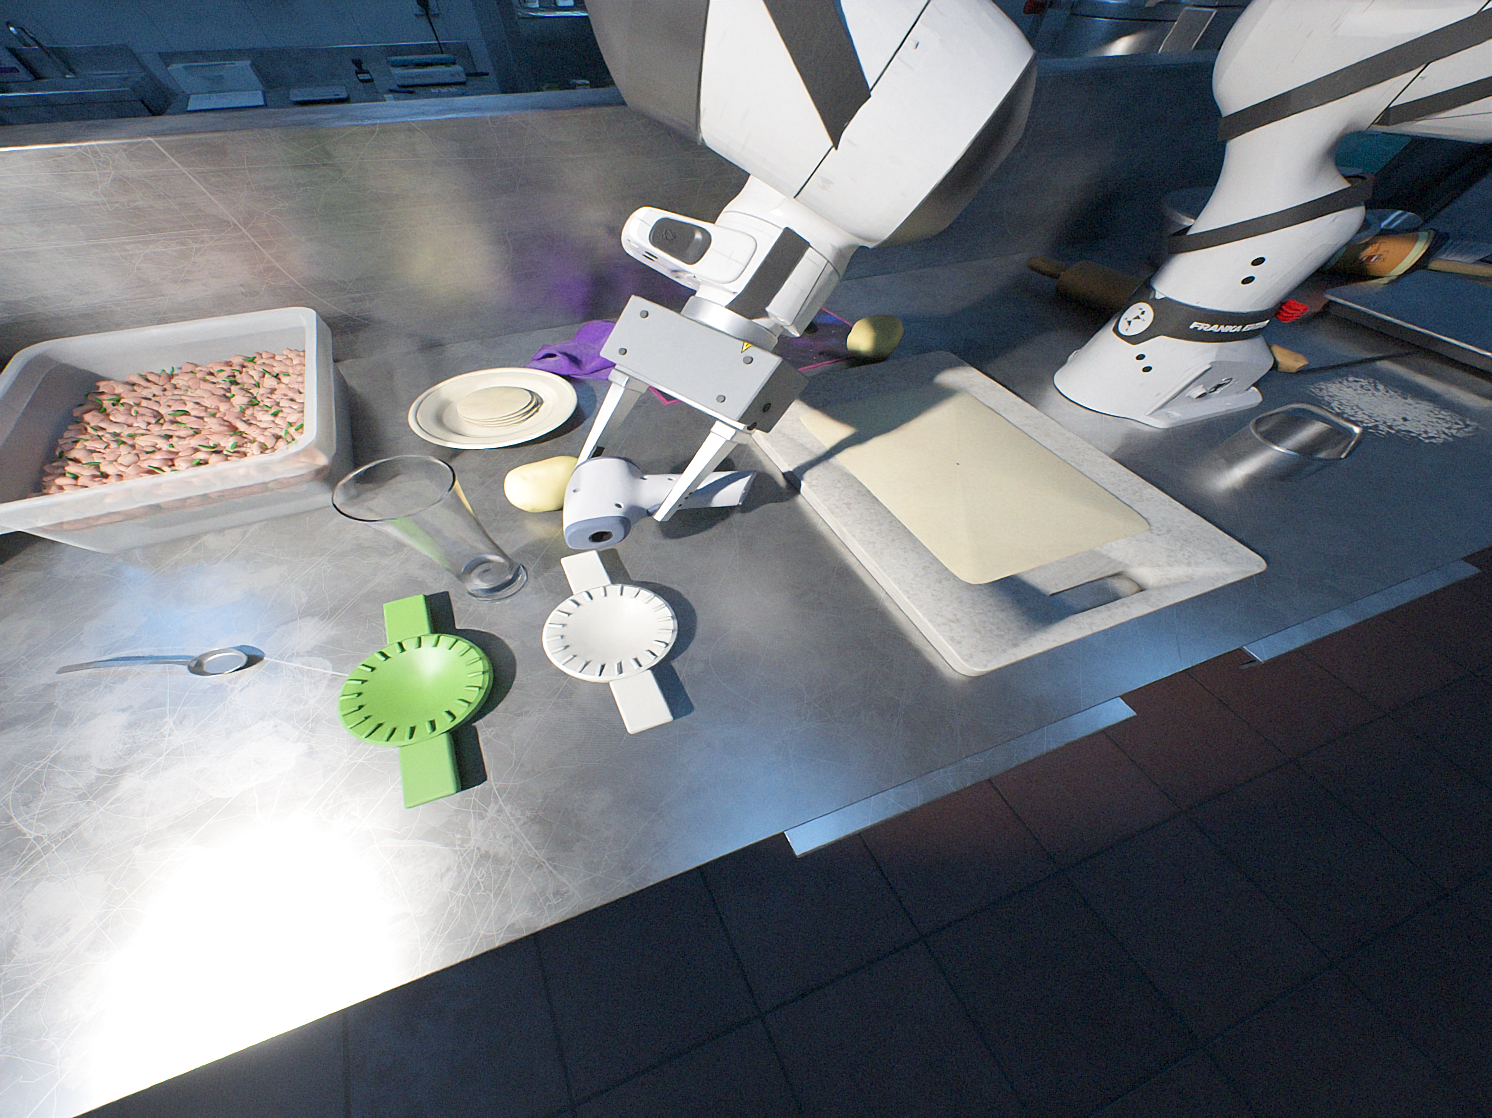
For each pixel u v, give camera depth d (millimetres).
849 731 346
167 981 263
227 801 318
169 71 1659
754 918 874
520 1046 773
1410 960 838
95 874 293
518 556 443
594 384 612
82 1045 248
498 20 1560
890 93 185
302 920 280
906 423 528
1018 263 837
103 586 423
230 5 1660
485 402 562
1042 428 529
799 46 174
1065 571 410
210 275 523
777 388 323
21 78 1599
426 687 362
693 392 325
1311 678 1156
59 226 455
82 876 293
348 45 1809
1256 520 471
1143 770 1029
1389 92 329
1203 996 810
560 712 354
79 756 335
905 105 187
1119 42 837
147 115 1611
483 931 277
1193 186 864
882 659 380
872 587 422
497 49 1743
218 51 1725
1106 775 1022
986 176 216
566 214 583
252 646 387
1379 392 601
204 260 510
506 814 313
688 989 815
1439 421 565
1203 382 532
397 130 473
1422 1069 758
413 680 365
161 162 441
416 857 299
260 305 561
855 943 852
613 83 1879
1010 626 378
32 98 1507
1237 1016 795
